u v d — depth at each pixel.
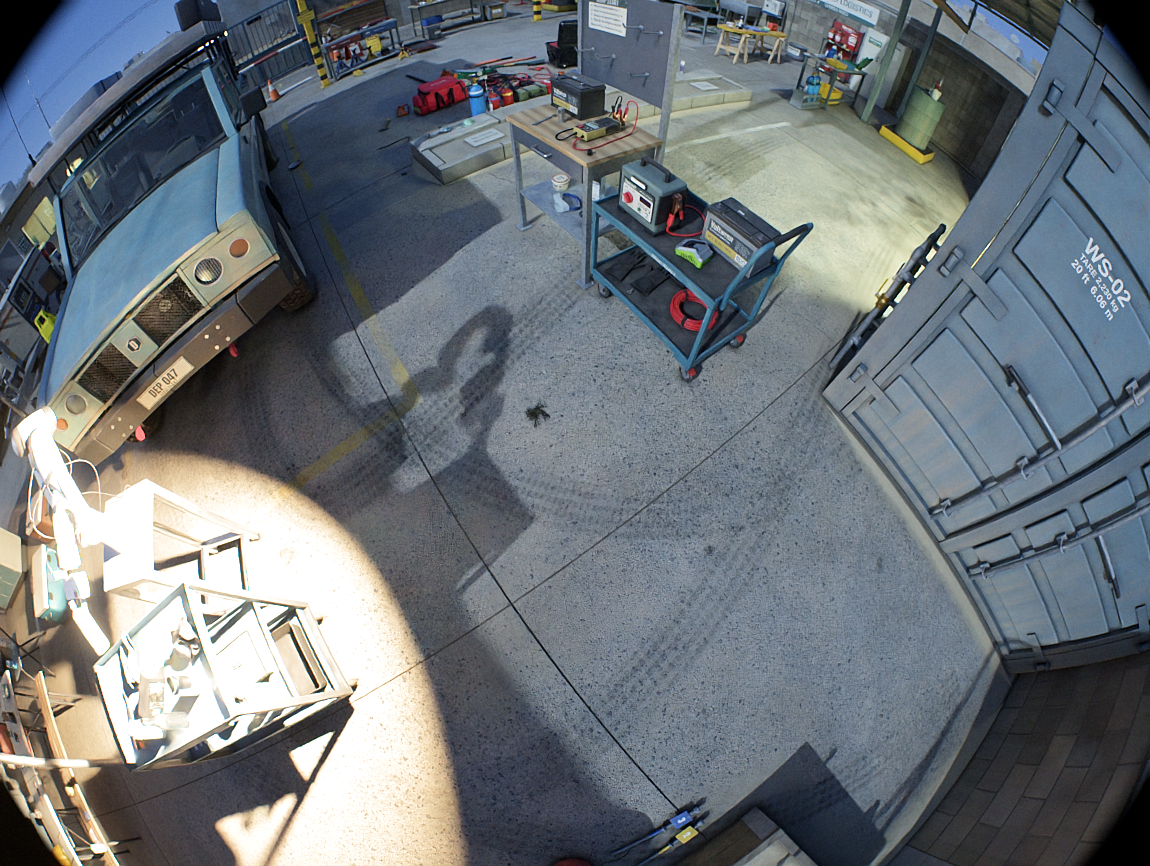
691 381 2.210
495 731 1.511
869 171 3.443
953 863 0.606
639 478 1.991
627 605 1.751
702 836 1.262
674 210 1.642
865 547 1.817
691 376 2.128
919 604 1.662
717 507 1.929
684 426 2.102
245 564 1.635
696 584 1.783
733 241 1.629
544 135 1.827
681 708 1.551
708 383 2.206
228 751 1.140
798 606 1.718
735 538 1.865
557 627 1.712
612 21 1.460
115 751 1.020
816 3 4.290
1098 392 0.664
